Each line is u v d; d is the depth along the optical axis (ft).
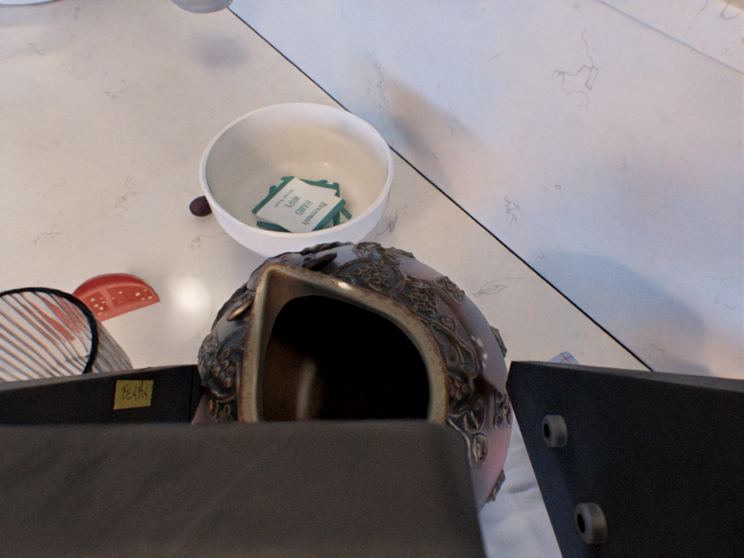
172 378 0.355
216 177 1.118
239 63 1.710
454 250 1.279
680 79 0.749
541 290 1.221
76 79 1.602
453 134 1.234
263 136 1.214
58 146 1.417
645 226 0.930
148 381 0.314
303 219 1.142
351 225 0.972
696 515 0.179
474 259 1.266
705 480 0.174
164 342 1.080
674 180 0.838
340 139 1.236
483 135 1.150
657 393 0.201
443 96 1.191
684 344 1.001
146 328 1.097
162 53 1.716
